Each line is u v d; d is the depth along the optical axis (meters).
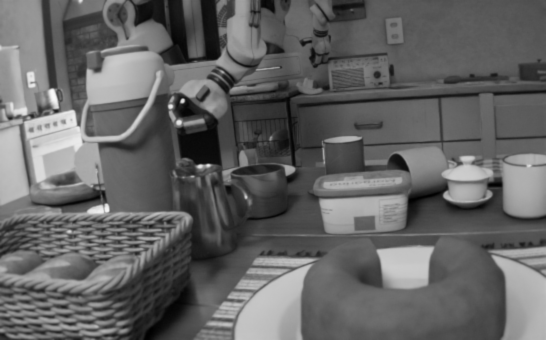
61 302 0.396
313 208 0.821
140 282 0.432
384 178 0.702
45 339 0.424
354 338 0.344
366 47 2.278
